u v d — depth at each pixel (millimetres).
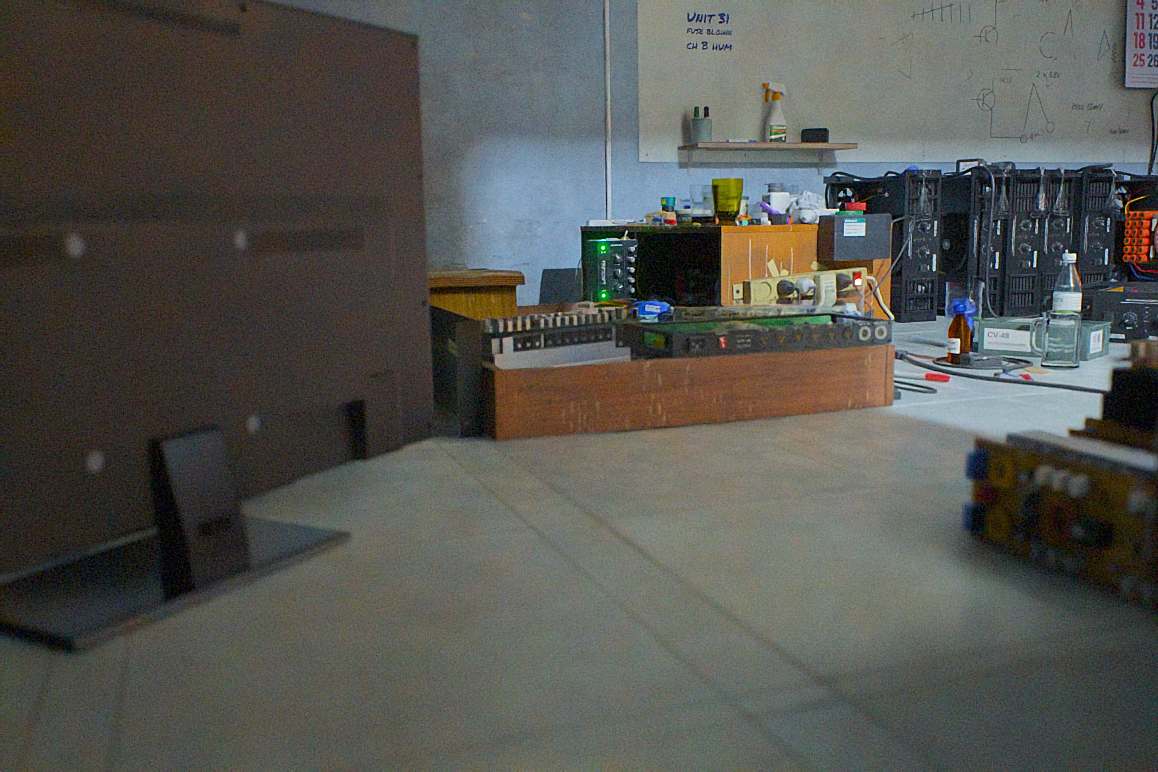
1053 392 2184
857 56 4282
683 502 1393
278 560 1139
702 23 4038
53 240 974
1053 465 1097
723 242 2672
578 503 1397
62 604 1014
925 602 1021
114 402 1016
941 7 4380
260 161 1197
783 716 794
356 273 1310
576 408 1826
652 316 2802
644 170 4051
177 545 1059
